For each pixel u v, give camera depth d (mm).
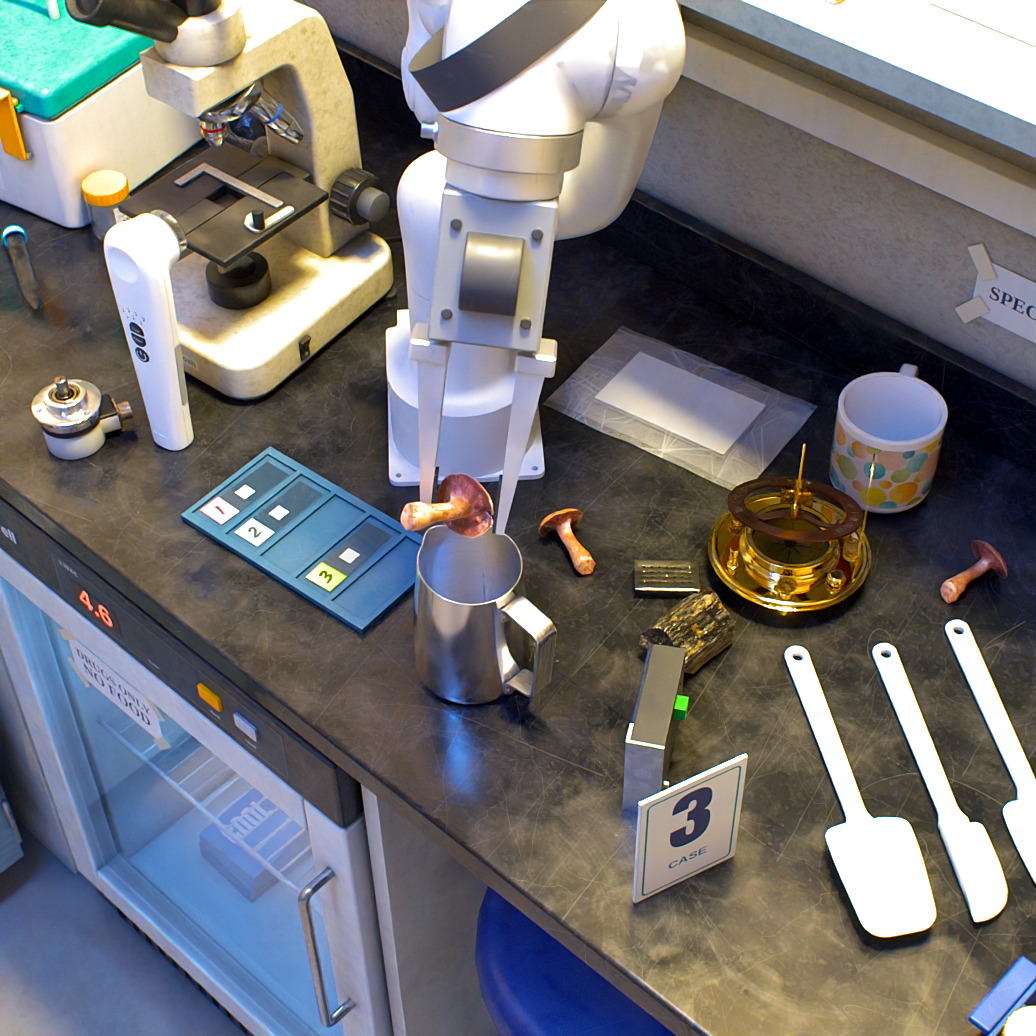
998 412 1460
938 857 1206
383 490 1464
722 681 1317
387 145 1820
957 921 1171
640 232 1651
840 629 1351
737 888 1190
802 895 1186
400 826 1418
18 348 1598
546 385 1554
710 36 1473
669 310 1626
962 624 1344
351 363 1578
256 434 1513
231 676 1352
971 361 1464
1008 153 1334
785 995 1134
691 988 1138
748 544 1362
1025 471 1471
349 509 1443
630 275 1663
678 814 1132
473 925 1628
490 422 1426
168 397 1453
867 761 1263
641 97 902
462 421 1419
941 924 1169
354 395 1547
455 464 1454
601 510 1444
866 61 1117
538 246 924
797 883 1193
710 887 1191
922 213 1425
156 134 1760
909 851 1190
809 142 1468
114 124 1701
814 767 1260
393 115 1822
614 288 1649
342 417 1527
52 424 1459
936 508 1442
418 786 1252
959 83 1087
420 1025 1650
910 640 1343
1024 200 1324
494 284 914
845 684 1313
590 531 1428
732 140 1529
